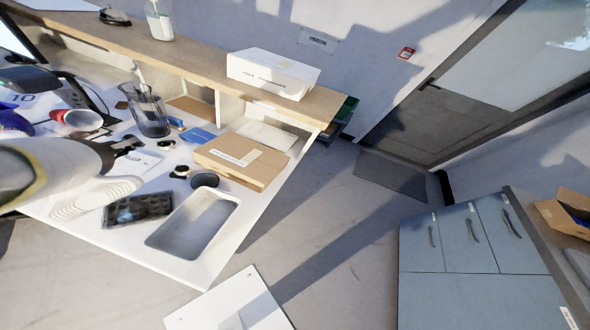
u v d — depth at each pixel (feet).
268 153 1.888
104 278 3.040
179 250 1.303
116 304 2.866
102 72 2.578
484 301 2.479
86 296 2.851
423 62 4.767
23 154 0.417
